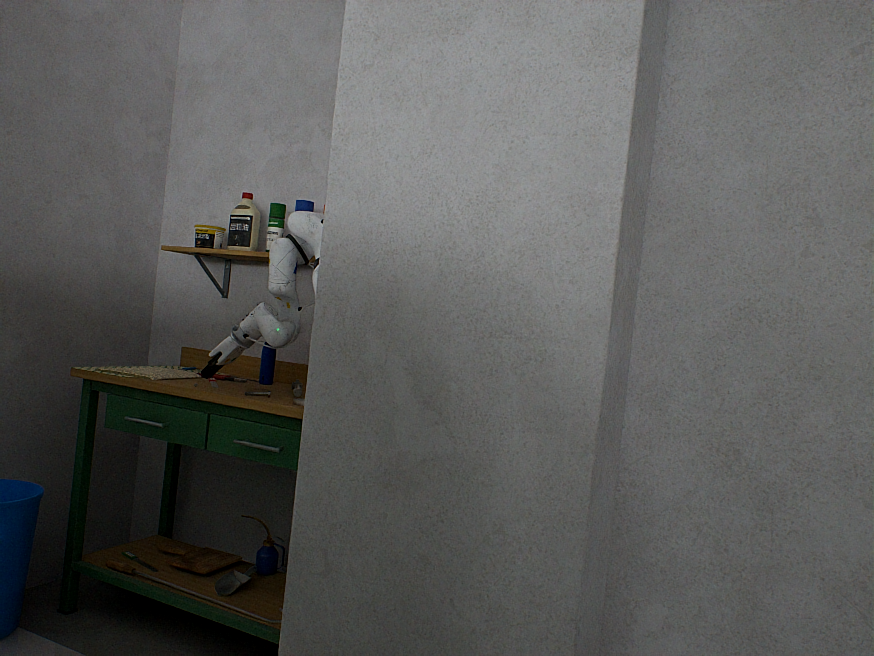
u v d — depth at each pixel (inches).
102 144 110.25
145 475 121.17
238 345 89.24
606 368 43.90
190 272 118.40
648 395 49.31
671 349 48.75
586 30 44.84
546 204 45.56
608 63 44.16
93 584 110.44
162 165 120.61
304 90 109.55
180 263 119.44
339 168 52.56
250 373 110.28
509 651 45.59
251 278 112.78
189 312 118.19
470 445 47.25
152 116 117.89
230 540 112.71
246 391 92.86
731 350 47.11
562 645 44.12
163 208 121.56
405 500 49.21
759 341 46.41
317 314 52.95
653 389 49.18
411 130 50.04
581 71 44.88
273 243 87.20
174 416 91.71
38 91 100.64
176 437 91.43
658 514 48.75
